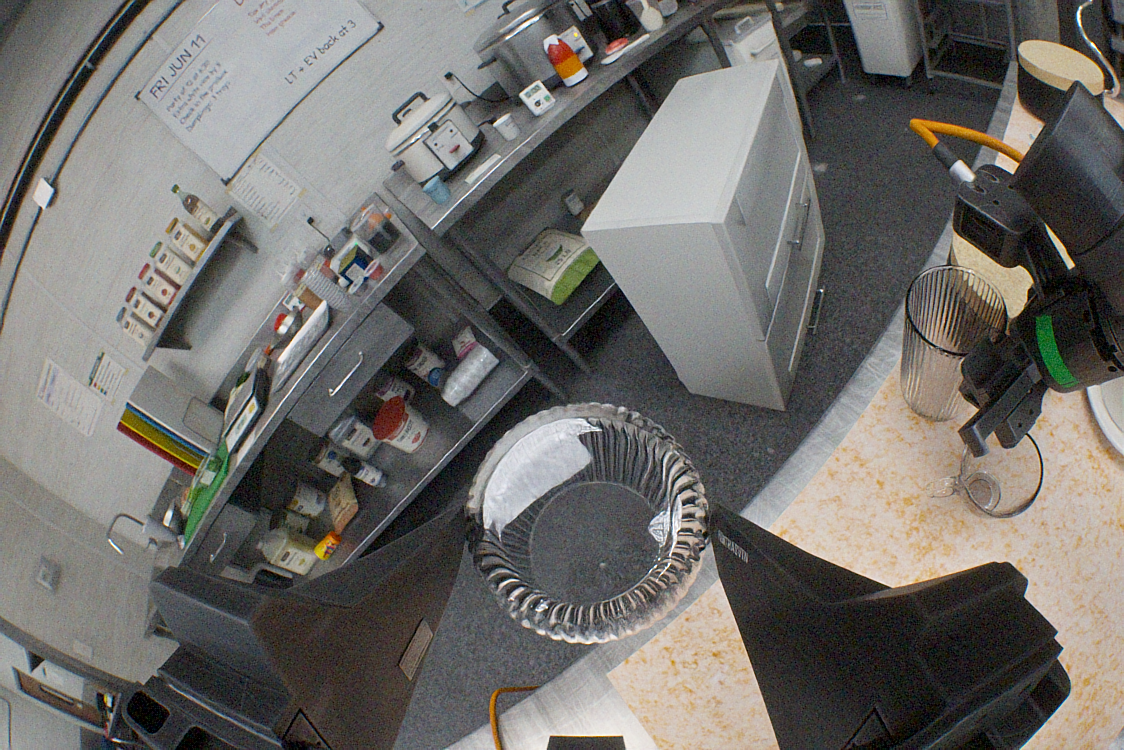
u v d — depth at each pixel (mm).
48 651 580
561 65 1190
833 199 1523
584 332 1925
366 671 64
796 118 1072
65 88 635
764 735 221
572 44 1236
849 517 286
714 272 842
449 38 1469
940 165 1261
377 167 1609
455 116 1248
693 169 846
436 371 1776
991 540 199
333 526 1744
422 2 1330
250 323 1606
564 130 1933
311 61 1242
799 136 1097
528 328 2179
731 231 739
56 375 1068
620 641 334
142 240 1173
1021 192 96
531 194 2020
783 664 68
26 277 824
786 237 1018
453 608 1455
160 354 1403
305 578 1653
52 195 790
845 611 53
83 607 962
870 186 1439
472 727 1110
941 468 256
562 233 1790
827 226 1474
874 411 317
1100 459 151
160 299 1216
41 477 1096
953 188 1179
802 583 67
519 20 1148
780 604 73
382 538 1905
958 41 1371
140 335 1209
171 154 1105
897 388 313
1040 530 172
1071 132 58
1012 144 320
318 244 1629
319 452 1837
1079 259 78
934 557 225
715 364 1182
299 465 2029
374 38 1325
